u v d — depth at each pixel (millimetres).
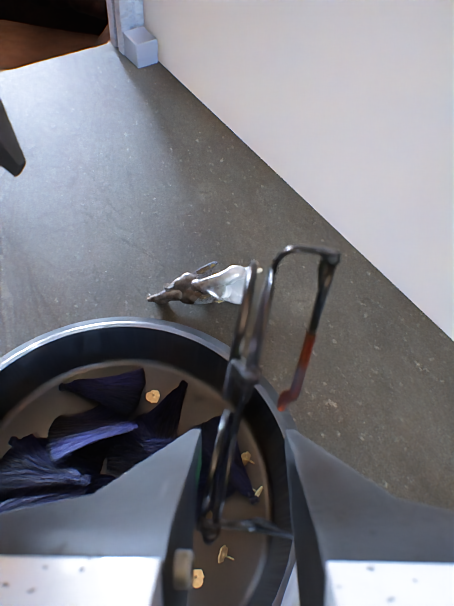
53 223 513
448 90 363
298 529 97
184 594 91
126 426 369
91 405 405
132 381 408
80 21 1588
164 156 589
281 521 348
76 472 332
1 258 481
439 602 58
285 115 528
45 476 332
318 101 478
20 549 70
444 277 452
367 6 385
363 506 81
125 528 74
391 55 388
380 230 492
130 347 414
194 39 601
